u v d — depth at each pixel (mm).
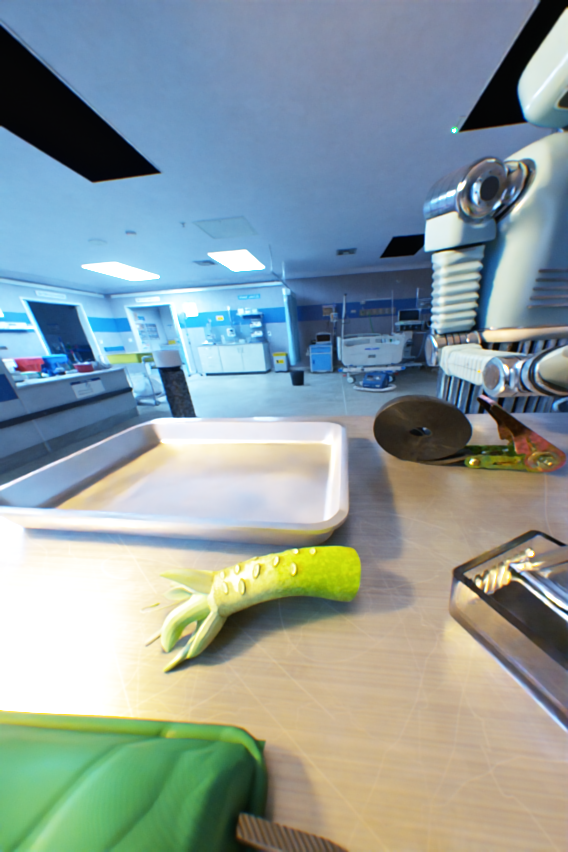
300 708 116
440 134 1853
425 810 90
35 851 64
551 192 422
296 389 4457
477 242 471
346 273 5767
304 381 5161
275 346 6622
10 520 229
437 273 522
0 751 80
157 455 374
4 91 1367
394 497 257
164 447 401
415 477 289
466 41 1254
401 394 3734
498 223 464
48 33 1131
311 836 75
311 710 115
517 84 1488
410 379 4782
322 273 5803
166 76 1342
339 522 178
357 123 1714
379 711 113
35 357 4486
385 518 229
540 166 414
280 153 1958
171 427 417
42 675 132
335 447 360
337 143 1886
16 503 251
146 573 187
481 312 551
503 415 263
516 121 1763
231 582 144
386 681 123
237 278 5981
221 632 147
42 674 133
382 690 120
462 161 2173
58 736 89
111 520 196
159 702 120
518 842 83
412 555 190
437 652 133
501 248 489
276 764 101
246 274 5704
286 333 6458
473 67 1383
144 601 167
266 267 5210
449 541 201
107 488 296
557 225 450
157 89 1409
